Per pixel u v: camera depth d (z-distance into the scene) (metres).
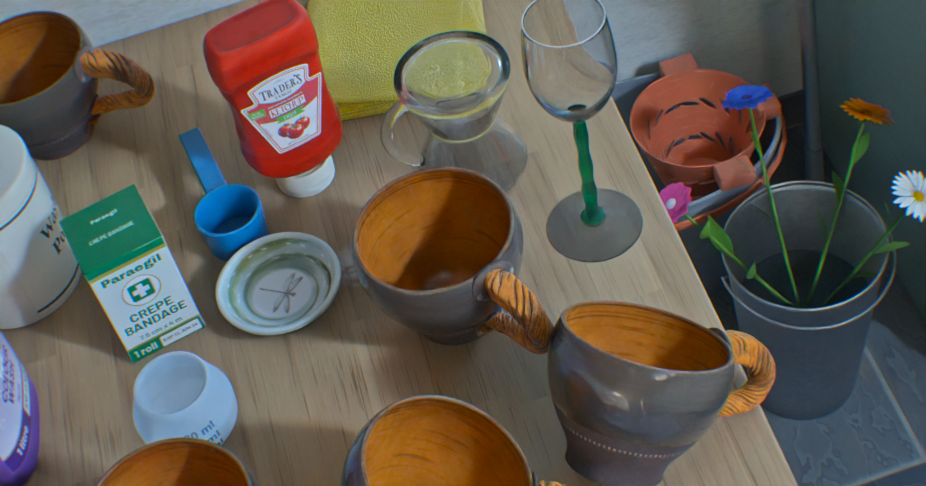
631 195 1.165
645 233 1.138
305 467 1.052
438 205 1.110
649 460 0.944
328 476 1.044
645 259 1.123
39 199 1.129
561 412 0.953
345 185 1.219
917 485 1.981
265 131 1.152
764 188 2.138
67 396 1.125
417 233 1.116
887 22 1.934
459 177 1.086
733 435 1.014
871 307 1.846
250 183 1.237
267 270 1.162
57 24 1.286
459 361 1.090
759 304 1.871
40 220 1.132
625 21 2.178
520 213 1.171
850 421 2.062
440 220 1.115
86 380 1.132
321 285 1.142
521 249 1.046
